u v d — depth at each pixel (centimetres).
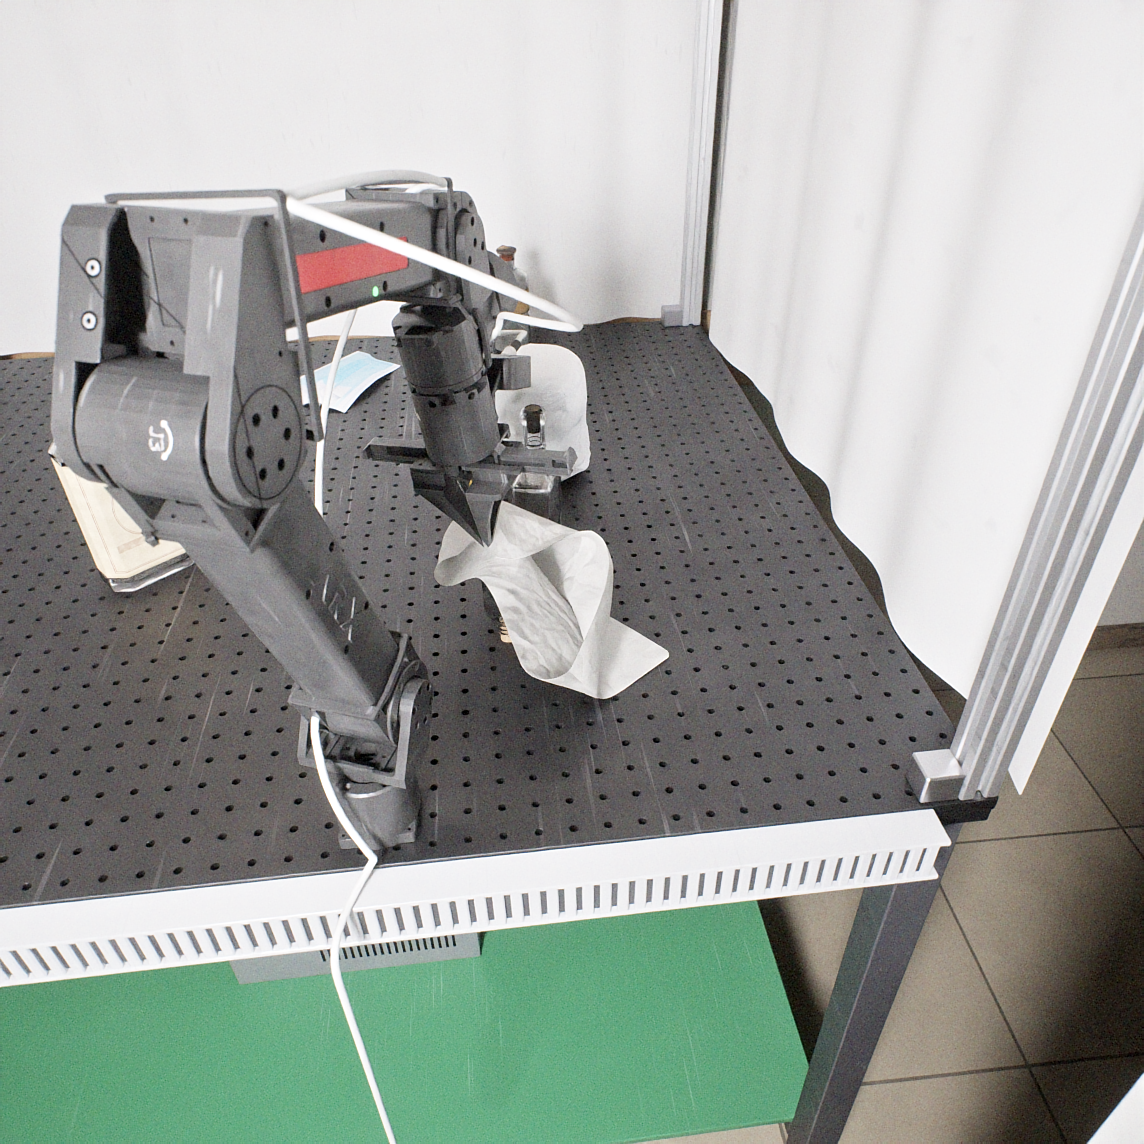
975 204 64.5
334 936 57.0
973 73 63.8
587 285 139.1
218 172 123.3
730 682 75.1
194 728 71.8
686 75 123.5
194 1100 110.7
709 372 126.6
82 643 80.7
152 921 58.2
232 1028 117.9
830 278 91.7
